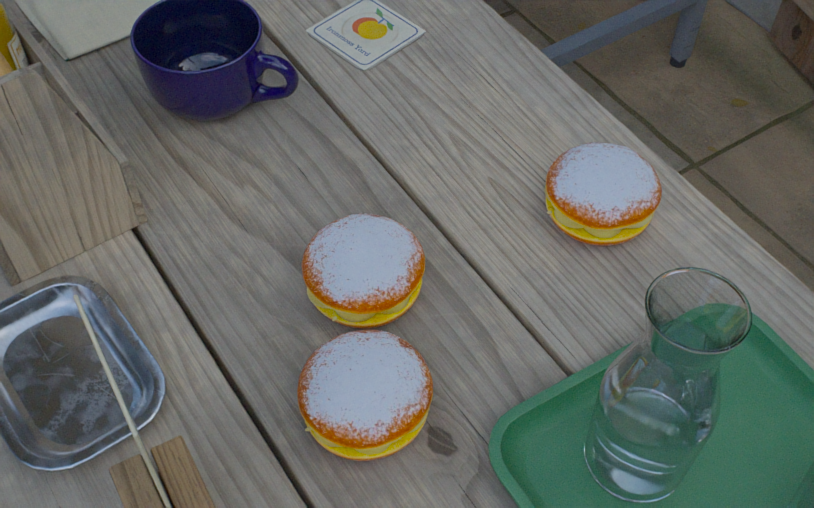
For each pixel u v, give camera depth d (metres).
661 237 0.861
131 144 0.922
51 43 1.007
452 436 0.735
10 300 0.780
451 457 0.724
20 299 0.780
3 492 0.701
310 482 0.710
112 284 0.819
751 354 0.780
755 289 0.827
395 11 1.051
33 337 0.779
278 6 1.056
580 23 2.239
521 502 0.679
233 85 0.892
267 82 0.980
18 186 0.749
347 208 0.877
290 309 0.806
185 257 0.838
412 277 0.769
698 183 1.938
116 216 0.834
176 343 0.783
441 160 0.916
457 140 0.933
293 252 0.844
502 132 0.940
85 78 0.979
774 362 0.770
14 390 0.748
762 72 2.154
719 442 0.731
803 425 0.741
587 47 1.883
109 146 0.809
